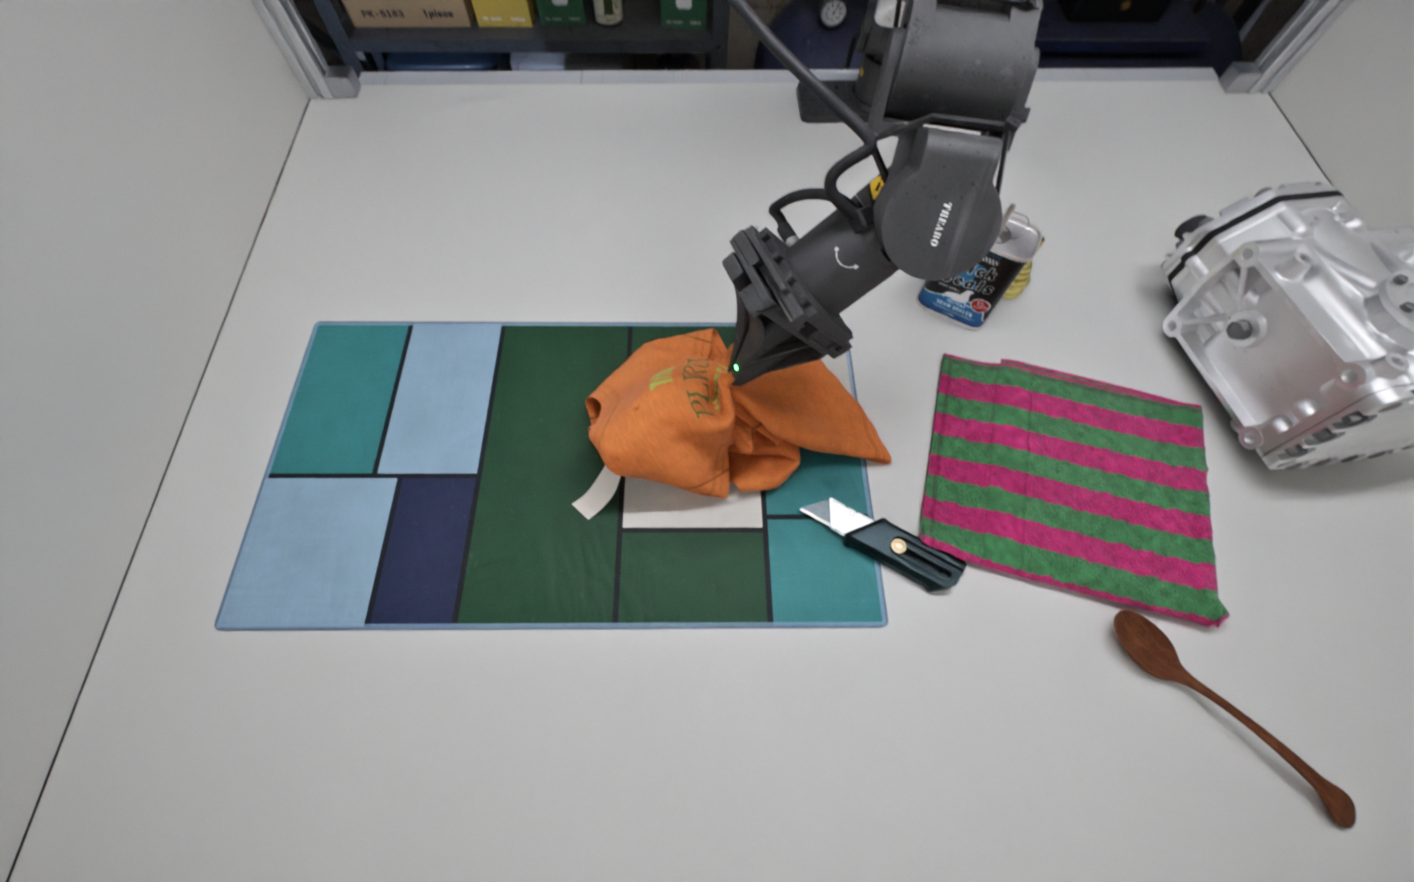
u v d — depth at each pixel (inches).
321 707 18.70
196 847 17.08
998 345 25.01
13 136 17.22
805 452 22.68
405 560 20.68
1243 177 29.59
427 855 17.08
